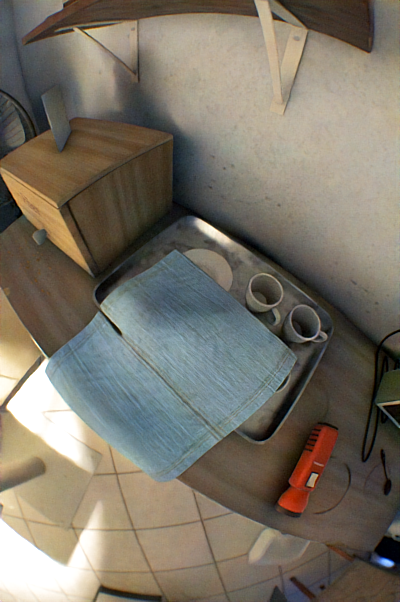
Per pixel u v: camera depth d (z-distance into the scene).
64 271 0.398
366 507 0.212
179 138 0.365
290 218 0.357
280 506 0.216
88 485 0.819
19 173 0.261
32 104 0.495
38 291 0.375
